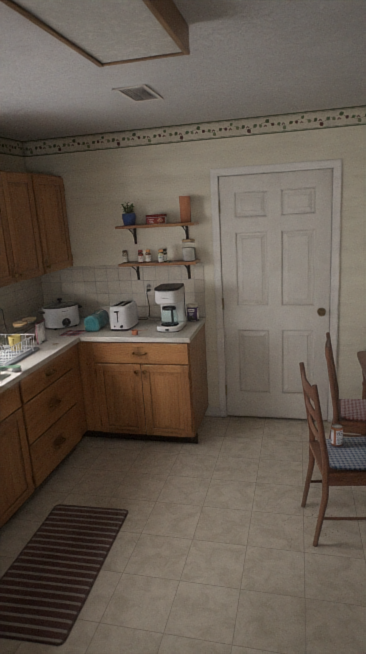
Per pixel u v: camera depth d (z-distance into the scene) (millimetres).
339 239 3525
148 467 3399
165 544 2612
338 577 2313
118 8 1269
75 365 3608
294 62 2173
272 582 2307
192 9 1519
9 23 1541
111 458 3554
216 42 1841
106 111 2990
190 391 3510
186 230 3779
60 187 3870
